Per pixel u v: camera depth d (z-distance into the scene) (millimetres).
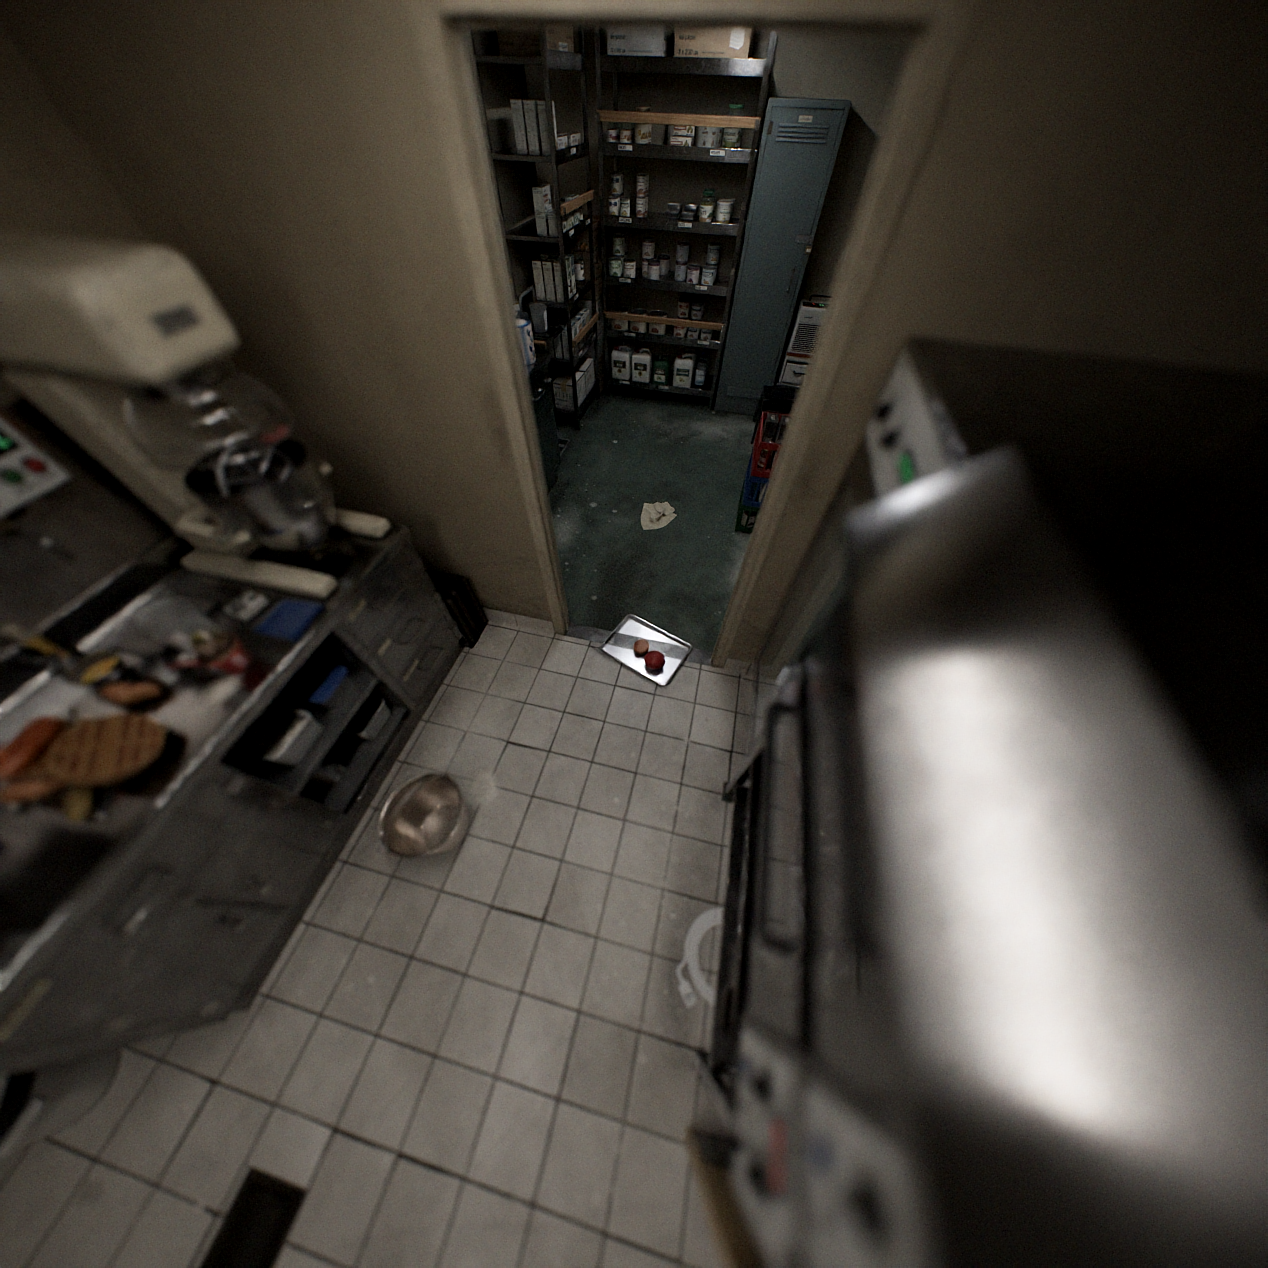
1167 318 849
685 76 2768
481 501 1703
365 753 1757
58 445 1104
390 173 953
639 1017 1415
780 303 3255
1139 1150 225
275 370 1439
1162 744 304
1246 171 695
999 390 761
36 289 757
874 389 1068
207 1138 1236
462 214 976
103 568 1236
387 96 858
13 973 786
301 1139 1239
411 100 854
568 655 2291
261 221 1091
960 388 762
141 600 1316
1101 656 356
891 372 975
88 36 890
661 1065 1347
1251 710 317
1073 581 403
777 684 1896
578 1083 1319
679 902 1615
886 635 504
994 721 381
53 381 950
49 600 1145
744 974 1130
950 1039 291
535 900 1609
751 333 3454
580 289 3139
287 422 1611
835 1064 487
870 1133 401
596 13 715
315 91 876
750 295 3259
